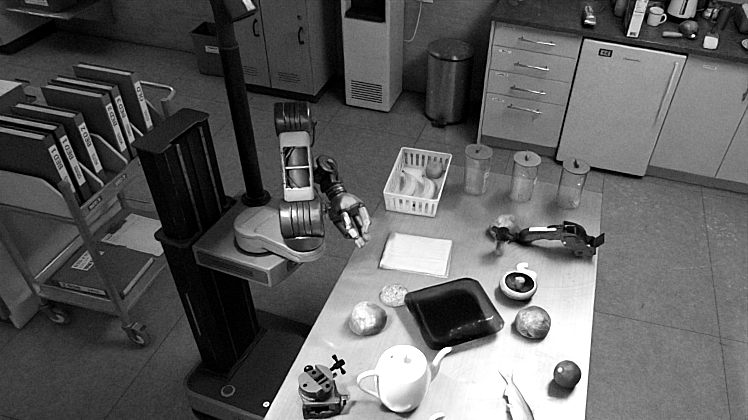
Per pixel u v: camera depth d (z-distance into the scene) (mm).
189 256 1782
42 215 2107
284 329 2379
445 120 4048
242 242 1727
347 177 3555
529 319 1668
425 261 1873
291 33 3768
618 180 3767
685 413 2542
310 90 4021
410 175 2138
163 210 1677
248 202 1906
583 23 3287
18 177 2014
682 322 2926
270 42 3841
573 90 3462
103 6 4351
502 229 1880
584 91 3451
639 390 2610
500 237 1876
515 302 1785
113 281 2501
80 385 2394
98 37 4615
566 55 3365
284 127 1551
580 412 1525
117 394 2380
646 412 2530
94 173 2175
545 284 1851
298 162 1587
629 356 2743
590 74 3376
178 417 2330
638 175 3750
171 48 4560
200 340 2067
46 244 2609
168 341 2589
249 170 1828
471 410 1503
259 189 1891
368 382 1538
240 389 2163
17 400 2321
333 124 3968
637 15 3108
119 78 2269
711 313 2986
